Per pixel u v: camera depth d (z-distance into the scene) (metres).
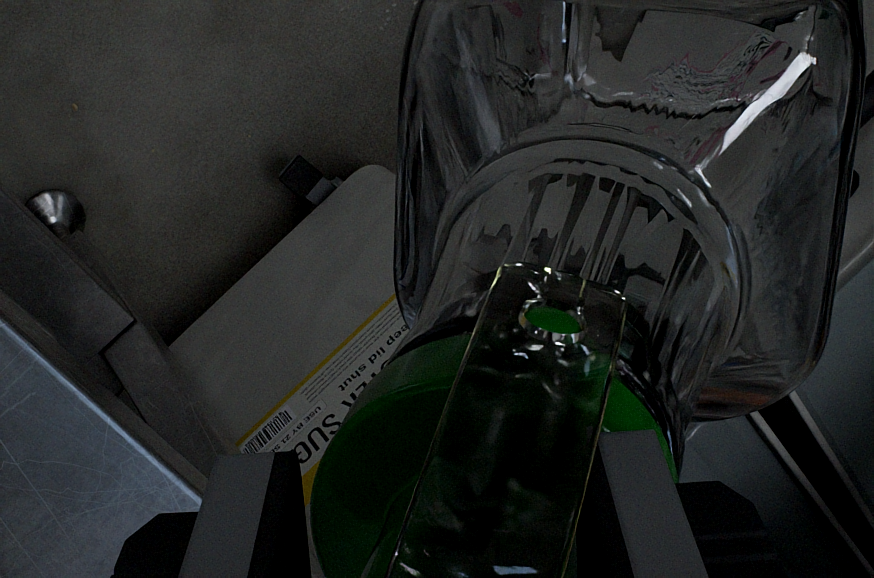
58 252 1.222
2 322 0.545
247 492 0.129
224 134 1.556
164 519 0.135
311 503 0.152
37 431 0.568
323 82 1.579
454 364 0.146
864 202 1.113
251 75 1.542
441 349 0.150
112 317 1.266
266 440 1.323
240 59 1.530
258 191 1.598
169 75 1.505
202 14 1.494
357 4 1.560
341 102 1.597
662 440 0.150
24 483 0.574
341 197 1.502
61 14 1.434
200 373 1.447
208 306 1.627
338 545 0.153
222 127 1.551
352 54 1.581
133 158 1.524
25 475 0.573
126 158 1.520
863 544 1.335
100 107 1.488
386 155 1.646
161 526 0.133
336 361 1.338
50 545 0.590
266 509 0.126
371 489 0.149
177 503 0.607
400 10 1.584
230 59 1.526
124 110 1.499
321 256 1.457
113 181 1.524
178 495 0.606
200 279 1.610
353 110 1.607
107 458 0.585
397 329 1.318
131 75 1.488
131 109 1.502
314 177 1.515
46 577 0.595
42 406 0.565
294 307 1.428
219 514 0.125
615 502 0.123
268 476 0.132
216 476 0.132
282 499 0.127
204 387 1.428
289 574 0.127
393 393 0.145
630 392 0.150
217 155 1.562
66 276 1.234
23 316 0.578
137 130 1.514
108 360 1.263
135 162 1.526
